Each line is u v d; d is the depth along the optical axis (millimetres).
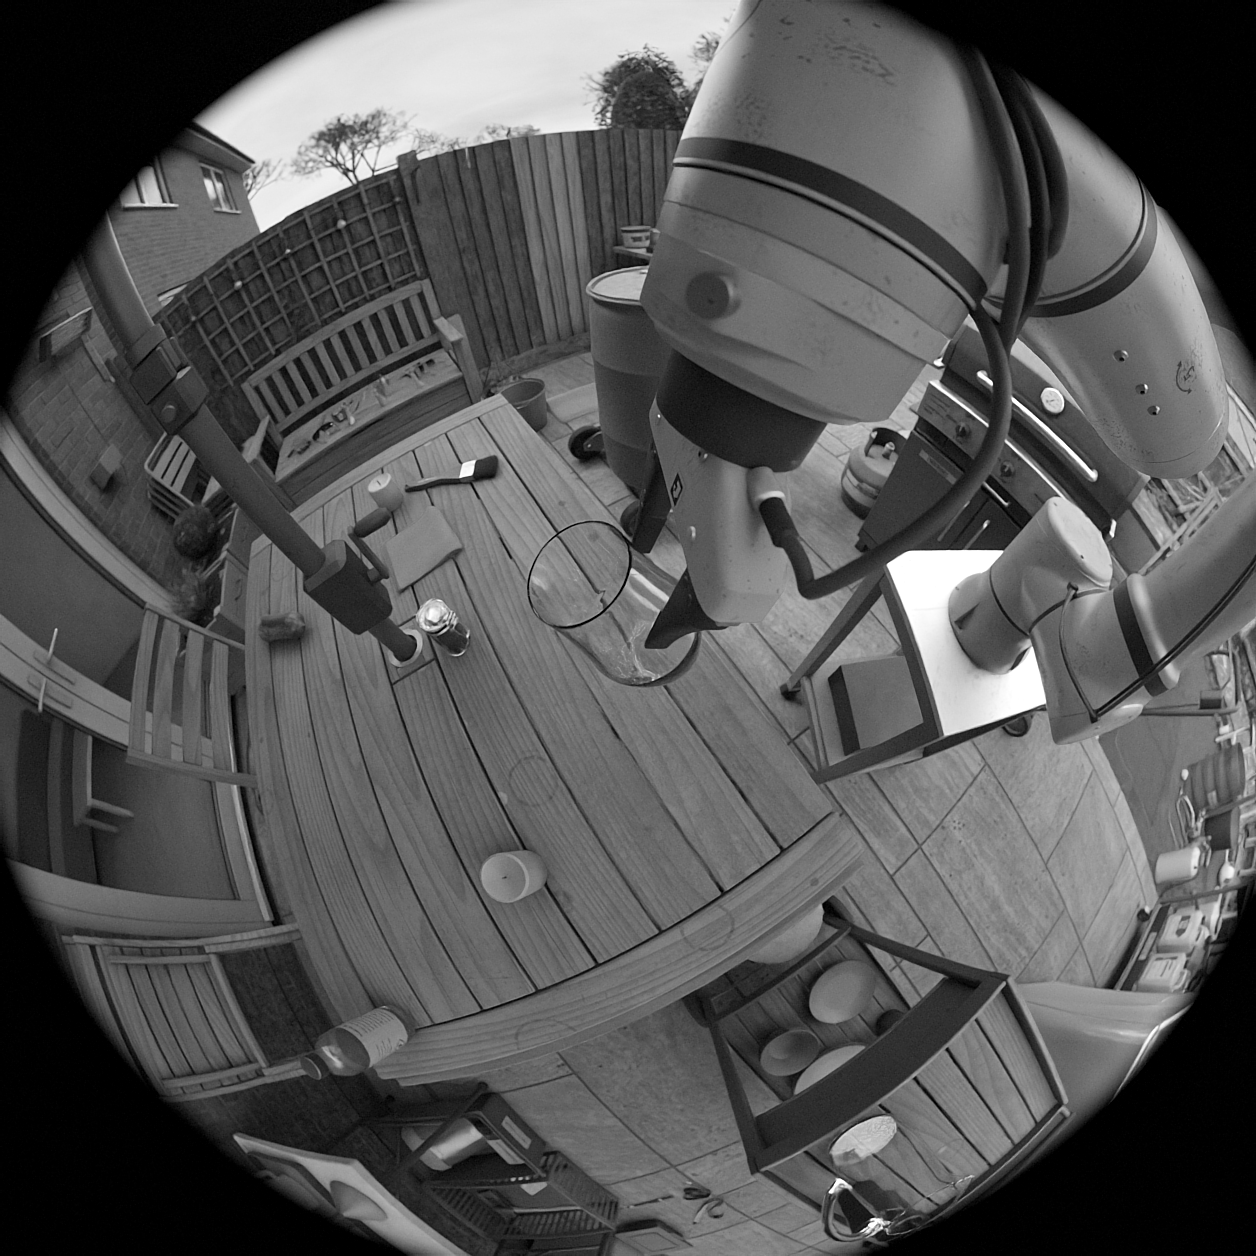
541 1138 567
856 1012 616
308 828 481
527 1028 354
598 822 498
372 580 478
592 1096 688
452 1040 333
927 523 78
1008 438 728
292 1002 660
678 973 395
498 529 739
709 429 121
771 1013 670
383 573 484
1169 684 179
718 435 121
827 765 1004
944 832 1034
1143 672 210
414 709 579
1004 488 820
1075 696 307
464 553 717
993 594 494
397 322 1658
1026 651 493
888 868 1010
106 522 657
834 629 905
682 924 429
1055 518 349
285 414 1613
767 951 765
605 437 1531
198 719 610
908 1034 309
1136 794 866
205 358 983
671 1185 426
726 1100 657
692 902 442
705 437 124
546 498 768
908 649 611
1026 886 857
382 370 1839
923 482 1085
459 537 737
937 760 1158
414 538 736
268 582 732
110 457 606
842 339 73
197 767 542
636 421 1323
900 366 78
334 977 360
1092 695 281
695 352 97
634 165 1419
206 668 1117
